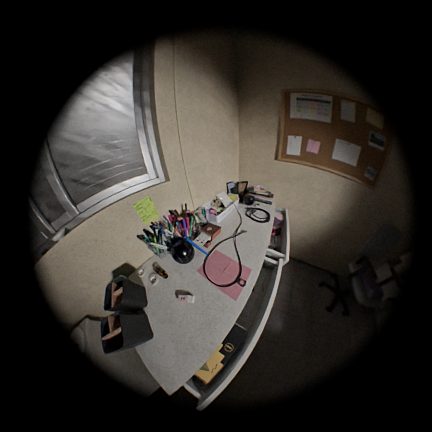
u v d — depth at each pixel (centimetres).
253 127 45.1
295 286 61.1
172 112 15.9
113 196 16.3
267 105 28.1
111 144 10.4
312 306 37.1
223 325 12.8
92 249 9.4
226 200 61.6
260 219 51.0
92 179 9.5
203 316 14.8
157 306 15.0
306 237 65.9
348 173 20.0
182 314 14.6
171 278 23.8
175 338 8.6
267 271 32.6
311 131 24.0
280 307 48.5
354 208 24.3
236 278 24.3
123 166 17.9
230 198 65.3
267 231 41.9
